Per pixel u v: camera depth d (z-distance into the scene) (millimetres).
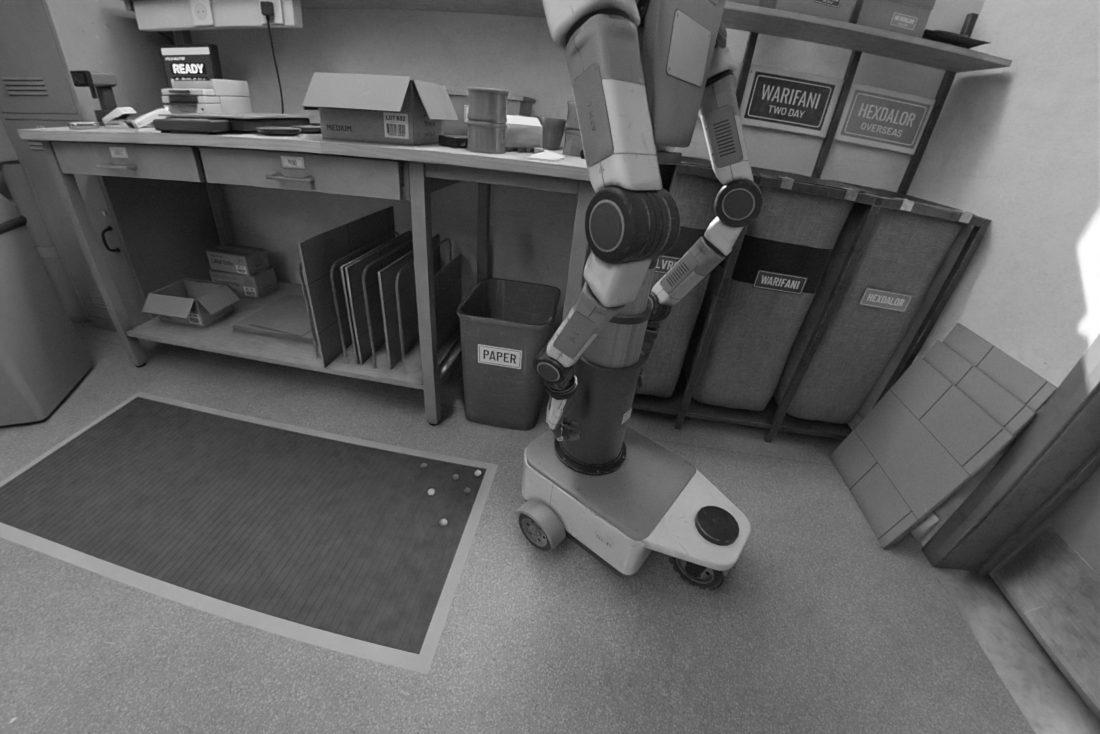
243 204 1781
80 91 1165
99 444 1126
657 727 724
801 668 832
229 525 979
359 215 1745
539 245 1717
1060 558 869
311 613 831
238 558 908
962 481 970
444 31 1366
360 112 960
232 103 1257
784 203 1128
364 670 756
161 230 1565
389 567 949
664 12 534
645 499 950
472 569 976
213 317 1519
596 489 963
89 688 635
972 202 1135
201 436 1223
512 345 1248
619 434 983
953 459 1014
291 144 949
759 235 1188
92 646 693
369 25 1378
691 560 843
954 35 1023
